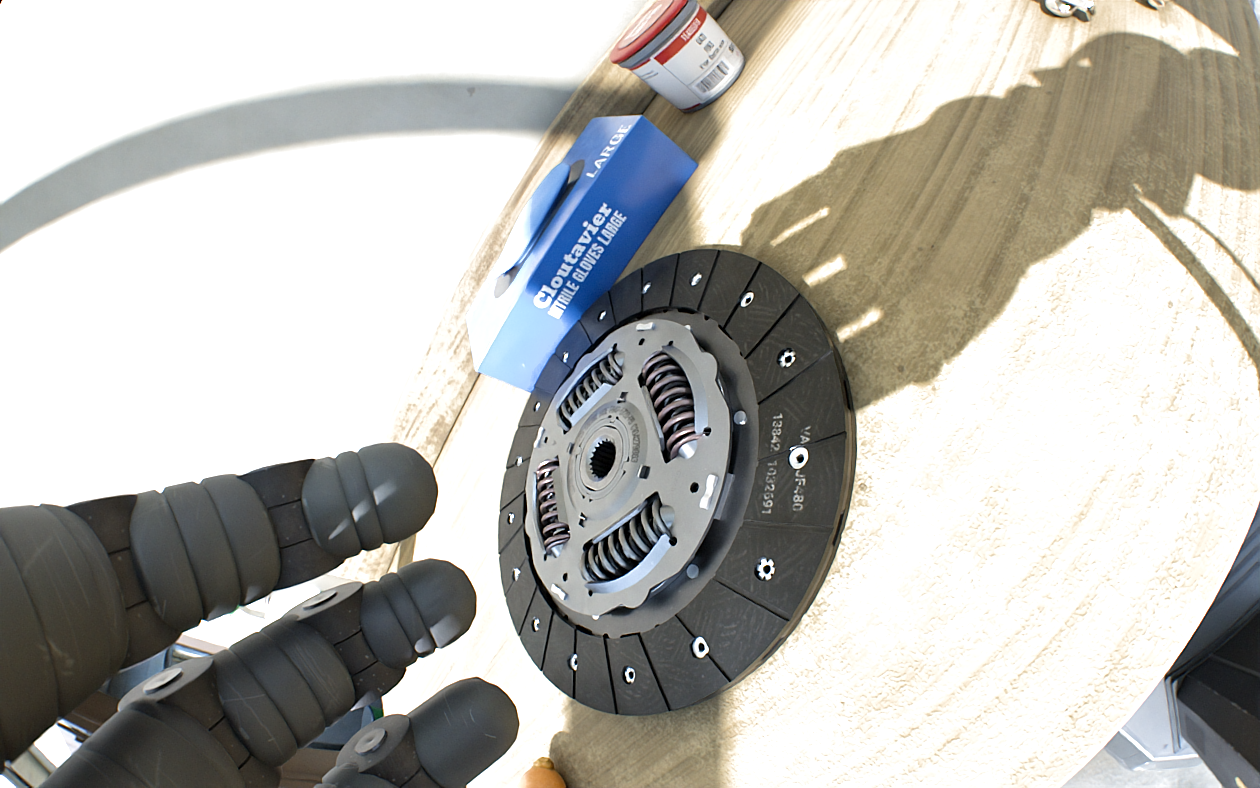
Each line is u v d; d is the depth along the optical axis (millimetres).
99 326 272
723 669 159
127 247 265
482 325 375
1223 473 52
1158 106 71
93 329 267
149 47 166
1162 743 168
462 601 73
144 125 214
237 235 345
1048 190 123
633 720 196
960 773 88
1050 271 120
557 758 222
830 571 157
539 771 204
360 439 535
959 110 163
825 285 204
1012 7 135
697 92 338
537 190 354
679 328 243
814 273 211
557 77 426
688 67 314
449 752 58
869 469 160
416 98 374
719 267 244
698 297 249
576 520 254
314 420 491
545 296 339
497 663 304
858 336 182
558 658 232
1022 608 99
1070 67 110
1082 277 108
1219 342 58
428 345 484
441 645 70
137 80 178
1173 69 56
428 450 548
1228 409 53
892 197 186
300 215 375
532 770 205
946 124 168
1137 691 55
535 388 367
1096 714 63
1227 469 50
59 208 172
